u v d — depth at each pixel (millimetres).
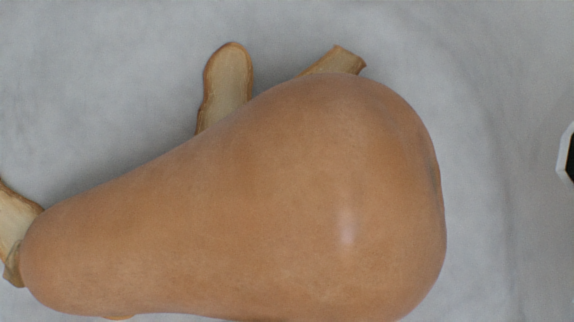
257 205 265
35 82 339
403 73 343
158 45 344
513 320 319
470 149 336
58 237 291
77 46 343
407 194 265
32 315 317
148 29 346
